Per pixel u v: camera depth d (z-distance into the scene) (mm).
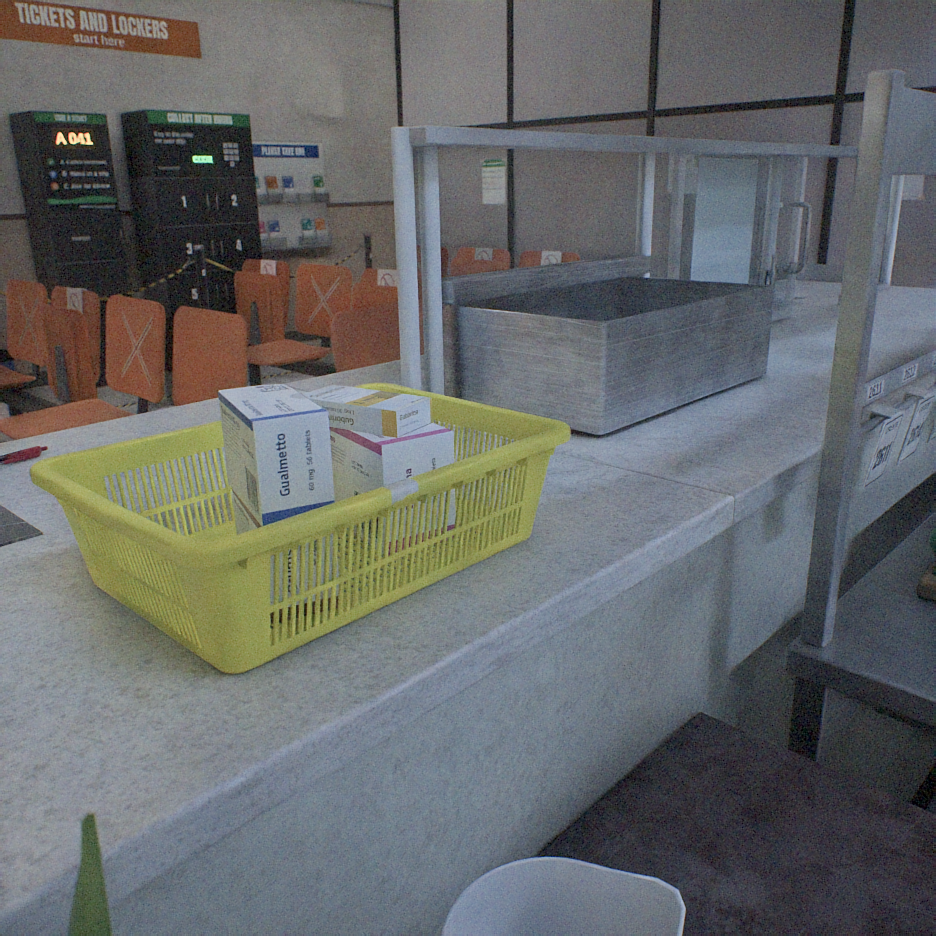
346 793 502
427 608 542
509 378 951
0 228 5428
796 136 4467
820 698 830
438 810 572
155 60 5927
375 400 621
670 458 826
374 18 7185
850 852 667
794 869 652
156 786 384
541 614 543
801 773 757
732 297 1033
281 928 485
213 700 448
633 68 5014
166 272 5896
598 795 736
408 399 622
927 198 4114
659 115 4957
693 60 4753
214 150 5974
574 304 1211
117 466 595
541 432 637
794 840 681
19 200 5476
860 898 625
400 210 905
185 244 5957
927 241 4157
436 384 991
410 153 891
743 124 4644
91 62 5626
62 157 5258
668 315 931
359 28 7096
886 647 826
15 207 5467
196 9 6066
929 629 857
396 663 480
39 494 761
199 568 435
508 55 5588
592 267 1148
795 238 1591
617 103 5140
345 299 4424
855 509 1099
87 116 5316
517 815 646
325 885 505
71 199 5345
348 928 528
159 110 5637
